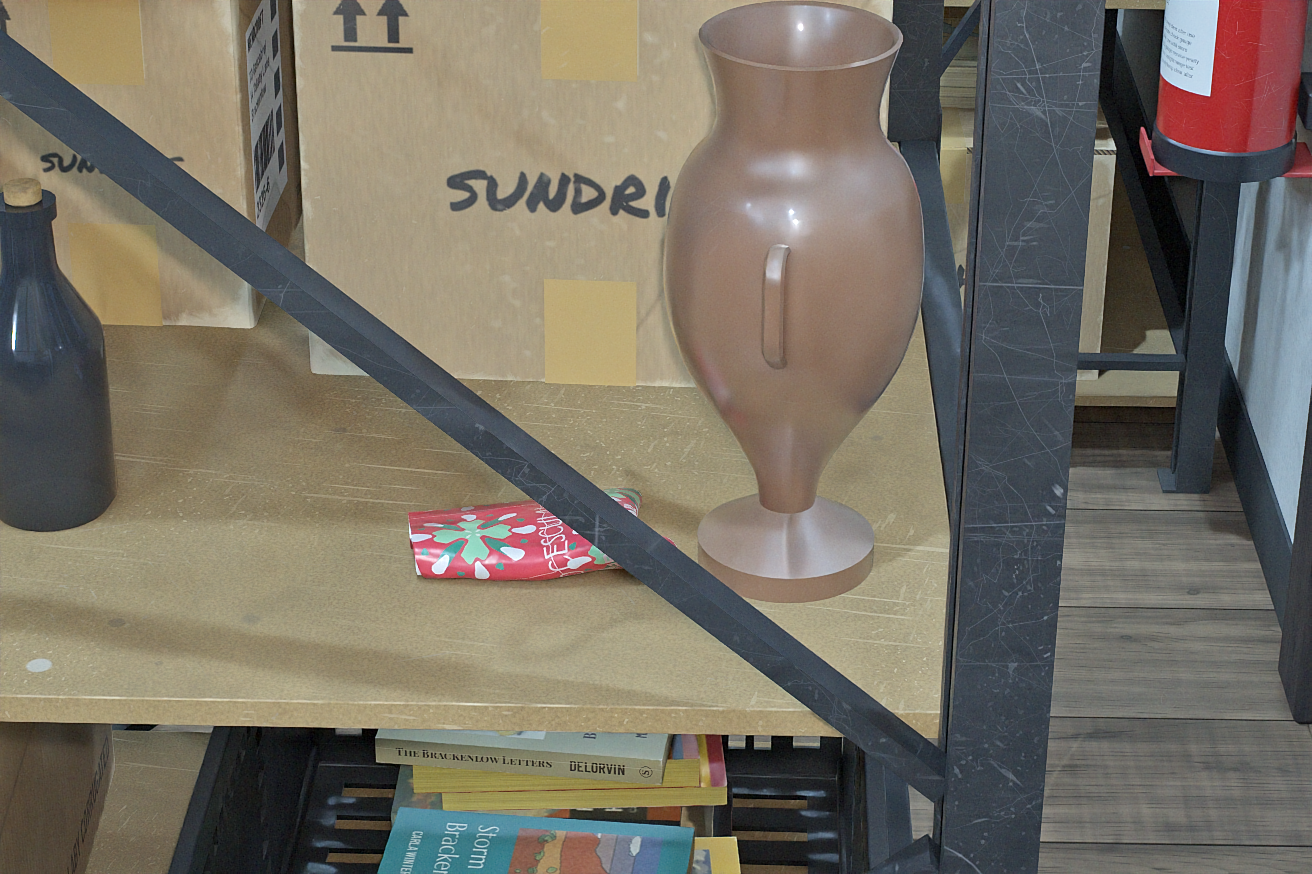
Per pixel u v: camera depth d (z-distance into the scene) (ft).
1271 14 9.971
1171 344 12.173
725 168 4.240
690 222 4.271
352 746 6.685
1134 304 12.517
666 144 4.956
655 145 4.958
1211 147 10.194
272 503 4.776
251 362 5.234
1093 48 3.583
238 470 4.875
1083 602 10.975
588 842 5.777
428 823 5.831
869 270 4.232
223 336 5.327
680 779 6.109
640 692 4.281
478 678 4.312
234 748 5.655
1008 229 3.693
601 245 5.046
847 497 4.805
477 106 4.947
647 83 4.909
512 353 5.152
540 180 4.999
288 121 5.650
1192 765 10.018
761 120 4.187
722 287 4.247
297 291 3.815
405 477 4.857
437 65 4.919
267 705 4.260
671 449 4.950
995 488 3.858
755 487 4.834
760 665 4.054
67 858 6.180
